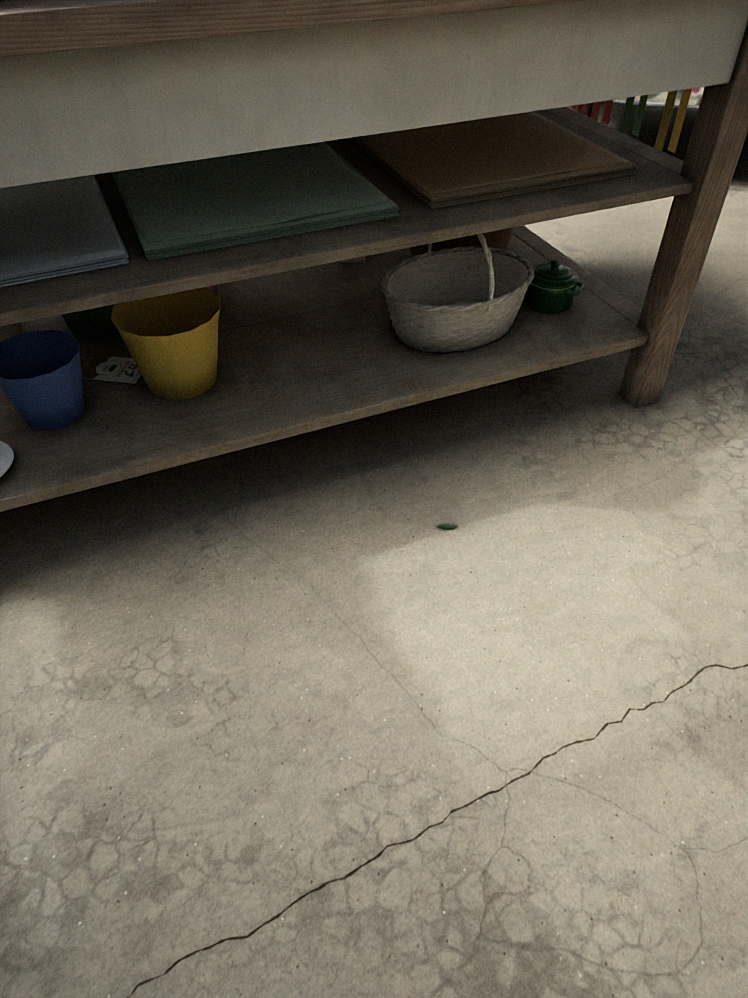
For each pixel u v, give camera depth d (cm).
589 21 91.8
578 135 129.8
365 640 105.5
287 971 75.2
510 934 77.4
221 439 114.7
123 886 81.4
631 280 186.5
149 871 82.6
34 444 114.4
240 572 115.4
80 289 92.2
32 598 112.1
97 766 91.9
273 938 77.5
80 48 70.0
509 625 107.1
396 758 92.2
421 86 88.9
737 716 95.8
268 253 99.2
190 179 116.1
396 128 91.1
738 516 123.2
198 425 117.5
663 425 141.9
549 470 132.5
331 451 137.4
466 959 75.8
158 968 75.5
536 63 92.6
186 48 76.8
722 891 80.3
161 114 79.9
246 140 85.1
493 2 81.9
